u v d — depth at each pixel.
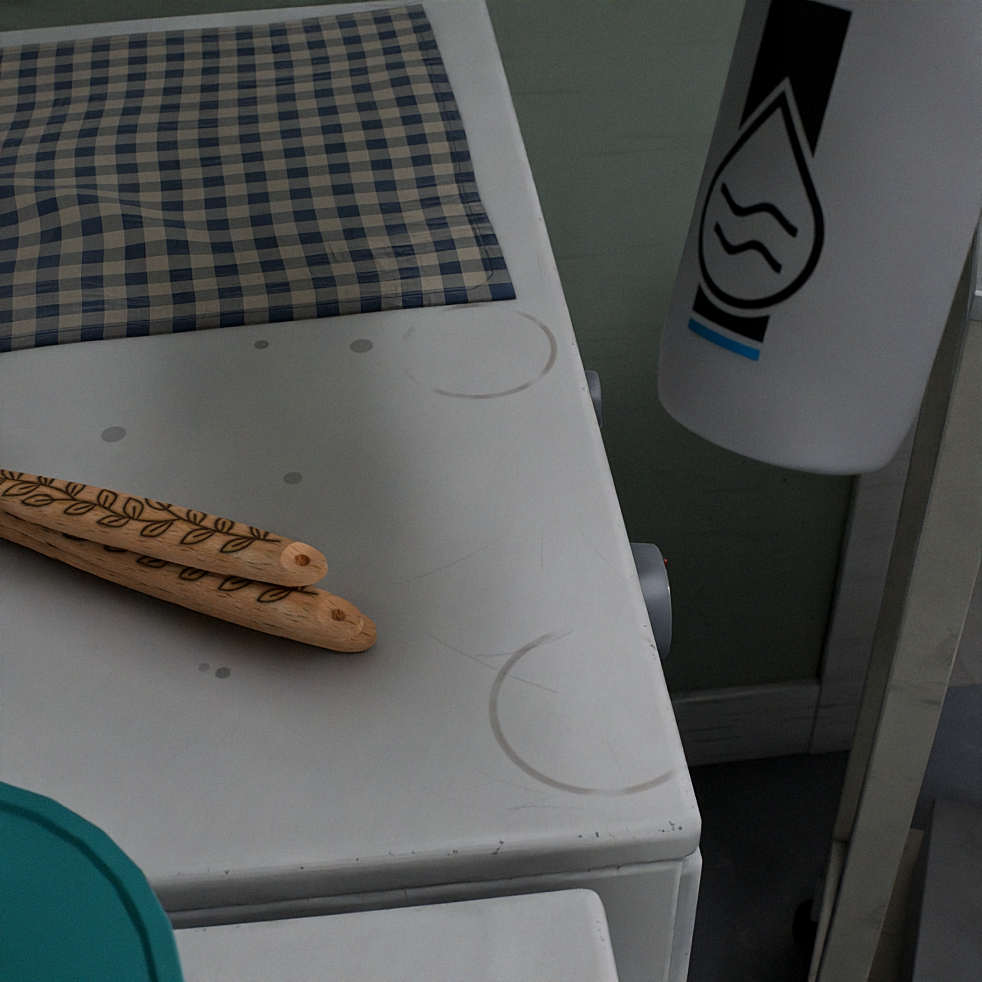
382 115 0.905
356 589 0.612
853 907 1.005
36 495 0.600
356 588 0.612
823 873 1.506
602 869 0.535
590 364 1.411
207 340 0.739
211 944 0.484
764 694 1.716
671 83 1.240
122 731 0.557
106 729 0.558
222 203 0.833
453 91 0.930
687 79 1.239
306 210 0.826
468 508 0.647
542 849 0.522
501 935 0.486
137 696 0.570
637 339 1.400
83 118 0.911
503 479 0.660
